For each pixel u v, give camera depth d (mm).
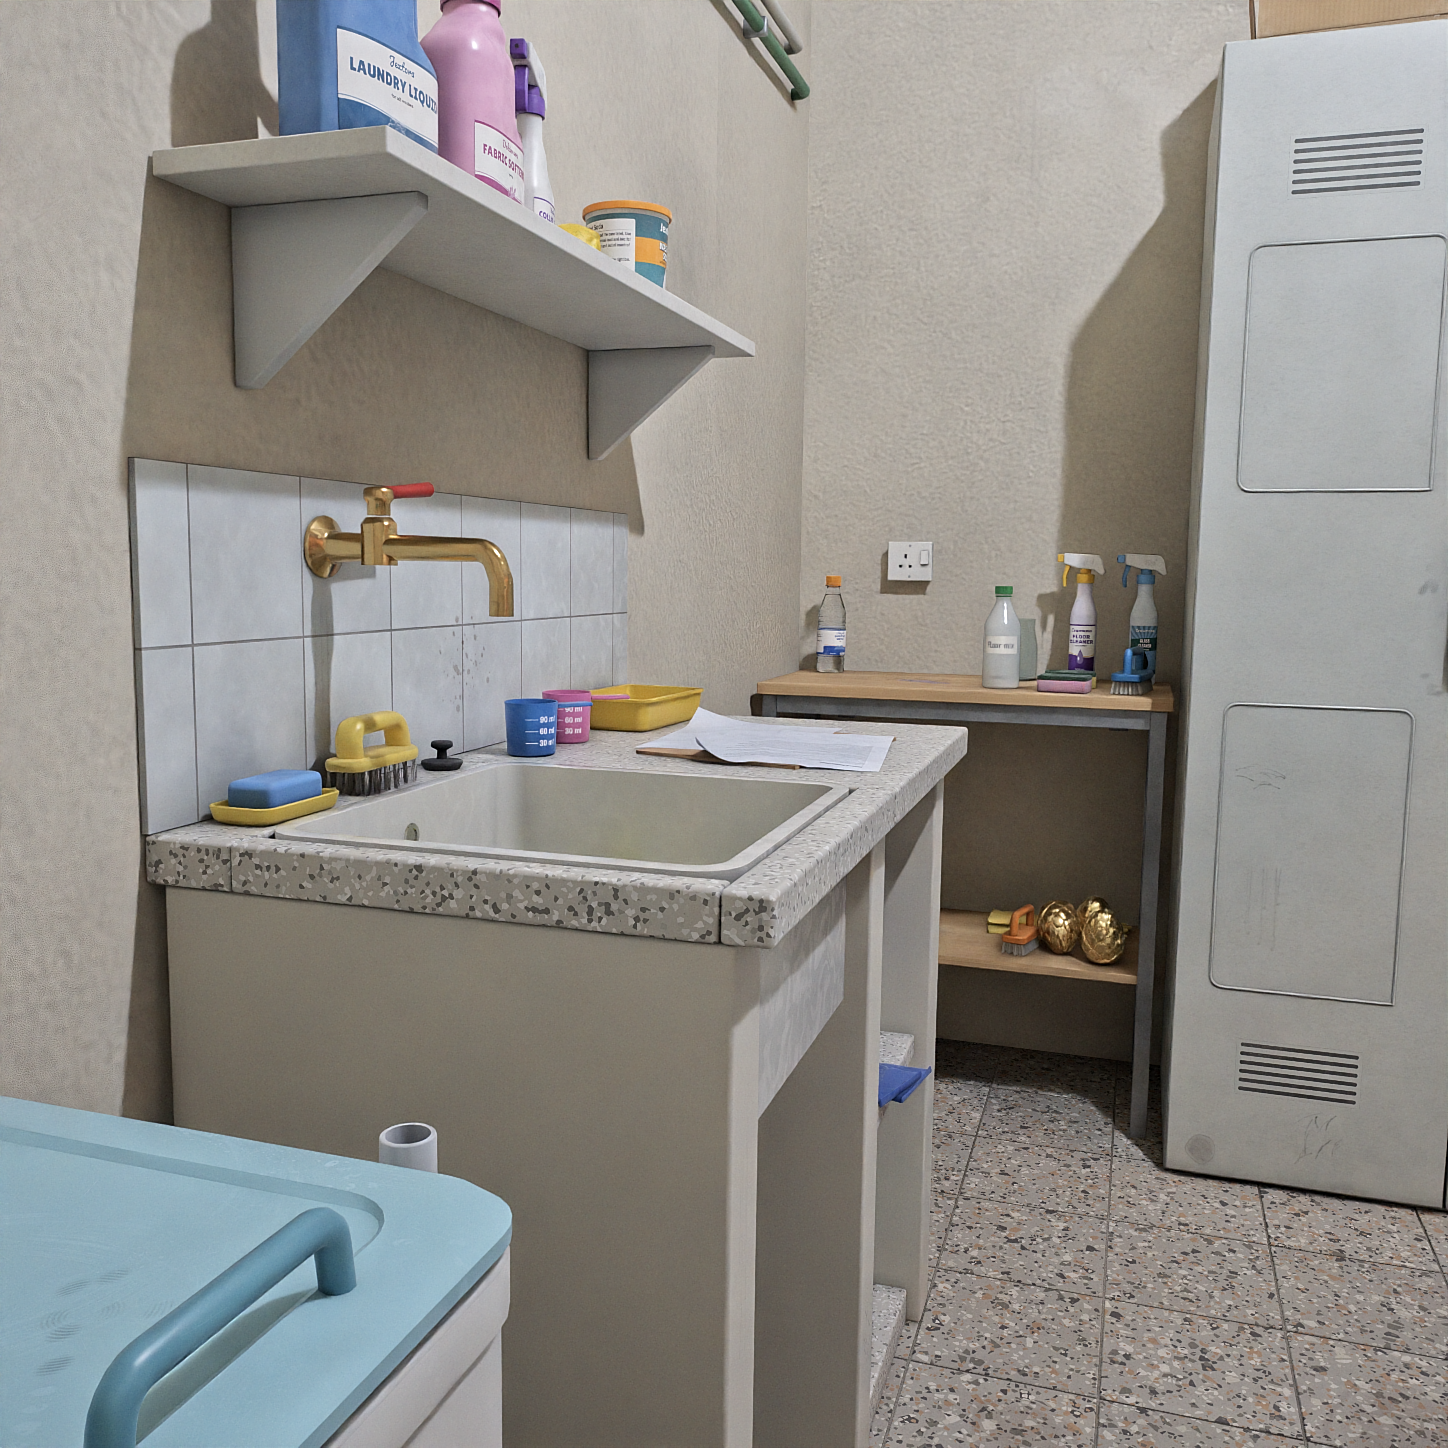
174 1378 452
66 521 954
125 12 985
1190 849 2262
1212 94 2625
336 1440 454
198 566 1078
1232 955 2258
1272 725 2200
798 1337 1444
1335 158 2084
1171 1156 2326
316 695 1241
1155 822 2415
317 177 1013
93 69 958
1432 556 2098
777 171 2664
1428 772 2132
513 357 1606
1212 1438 1624
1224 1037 2276
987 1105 2628
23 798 929
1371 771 2159
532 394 1660
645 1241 939
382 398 1338
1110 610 2788
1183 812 2278
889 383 2887
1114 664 2797
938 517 2883
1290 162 2104
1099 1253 2062
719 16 2278
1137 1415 1666
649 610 2089
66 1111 664
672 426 2150
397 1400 489
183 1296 502
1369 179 2072
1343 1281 1989
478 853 979
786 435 2824
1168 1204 2225
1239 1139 2286
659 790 1364
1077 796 2850
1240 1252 2070
